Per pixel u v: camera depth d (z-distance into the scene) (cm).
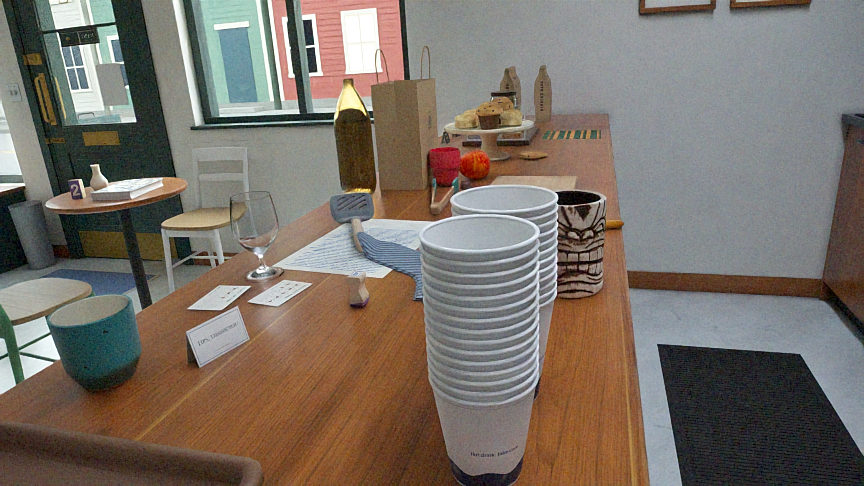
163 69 331.8
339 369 61.2
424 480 44.3
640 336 247.2
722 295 280.9
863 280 224.5
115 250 391.3
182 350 67.4
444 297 36.7
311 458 47.6
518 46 272.4
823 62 238.9
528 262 36.6
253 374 61.2
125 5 324.9
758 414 189.7
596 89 269.0
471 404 38.5
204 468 44.6
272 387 58.5
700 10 245.7
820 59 238.8
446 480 44.2
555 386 55.6
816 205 258.4
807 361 219.0
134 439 51.3
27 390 60.4
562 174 147.2
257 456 48.2
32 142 380.2
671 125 264.9
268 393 57.5
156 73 334.1
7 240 384.8
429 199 130.4
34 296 213.5
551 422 50.3
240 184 343.5
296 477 45.5
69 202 238.8
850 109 241.8
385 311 74.5
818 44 237.2
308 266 92.6
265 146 329.8
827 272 260.6
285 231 112.8
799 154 253.4
